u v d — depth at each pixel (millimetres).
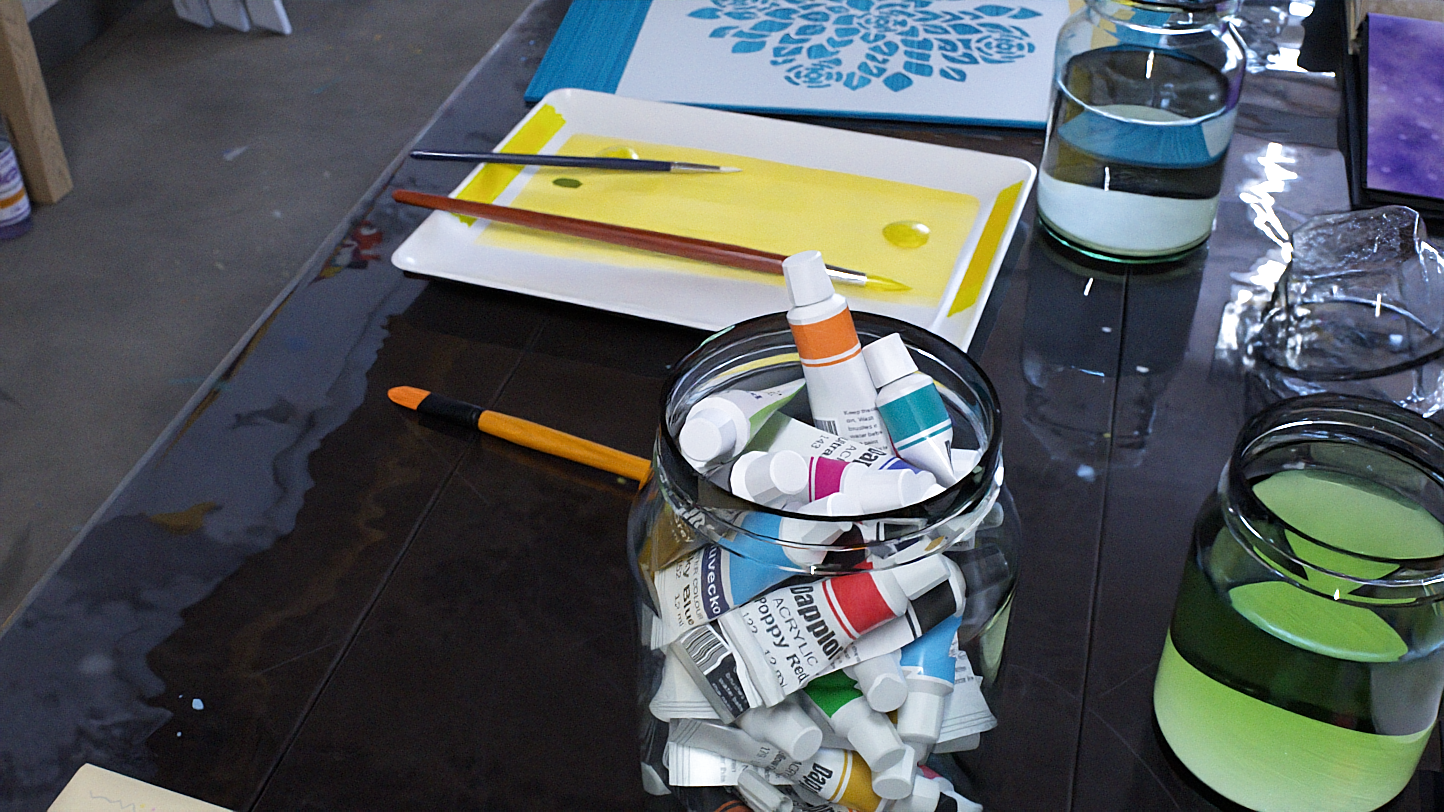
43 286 2254
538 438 734
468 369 796
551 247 874
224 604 665
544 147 959
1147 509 705
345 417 766
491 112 1020
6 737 606
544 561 684
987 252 843
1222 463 729
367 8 3017
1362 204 906
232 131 2623
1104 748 596
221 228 2372
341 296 851
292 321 833
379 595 672
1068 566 676
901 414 465
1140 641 640
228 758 598
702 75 1042
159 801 572
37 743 604
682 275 849
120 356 2111
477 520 705
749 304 826
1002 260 870
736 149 956
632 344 811
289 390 784
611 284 843
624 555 686
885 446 483
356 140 2587
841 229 883
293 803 581
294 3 3046
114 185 2486
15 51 2285
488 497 718
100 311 2199
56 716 615
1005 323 821
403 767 594
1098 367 790
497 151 934
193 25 2976
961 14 1116
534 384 785
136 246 2336
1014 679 625
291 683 629
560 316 832
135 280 2261
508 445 747
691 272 852
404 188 943
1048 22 1104
